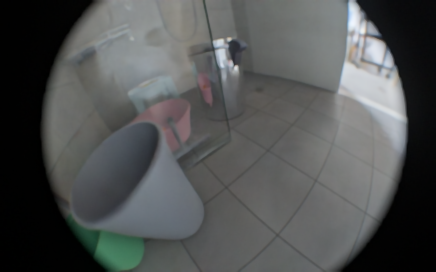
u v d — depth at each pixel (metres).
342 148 0.349
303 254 0.161
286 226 0.227
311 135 0.439
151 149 0.256
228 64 0.456
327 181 0.282
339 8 0.334
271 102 0.691
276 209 0.269
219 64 0.445
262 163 0.394
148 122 0.204
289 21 0.640
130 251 0.160
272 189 0.317
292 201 0.274
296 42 0.710
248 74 1.220
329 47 0.542
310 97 0.676
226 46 0.409
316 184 0.288
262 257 0.182
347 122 0.442
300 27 0.611
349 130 0.402
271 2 0.624
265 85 0.911
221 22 0.979
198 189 0.358
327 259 0.129
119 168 0.221
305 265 0.139
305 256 0.155
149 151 0.259
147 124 0.209
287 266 0.150
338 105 0.562
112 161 0.206
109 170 0.196
